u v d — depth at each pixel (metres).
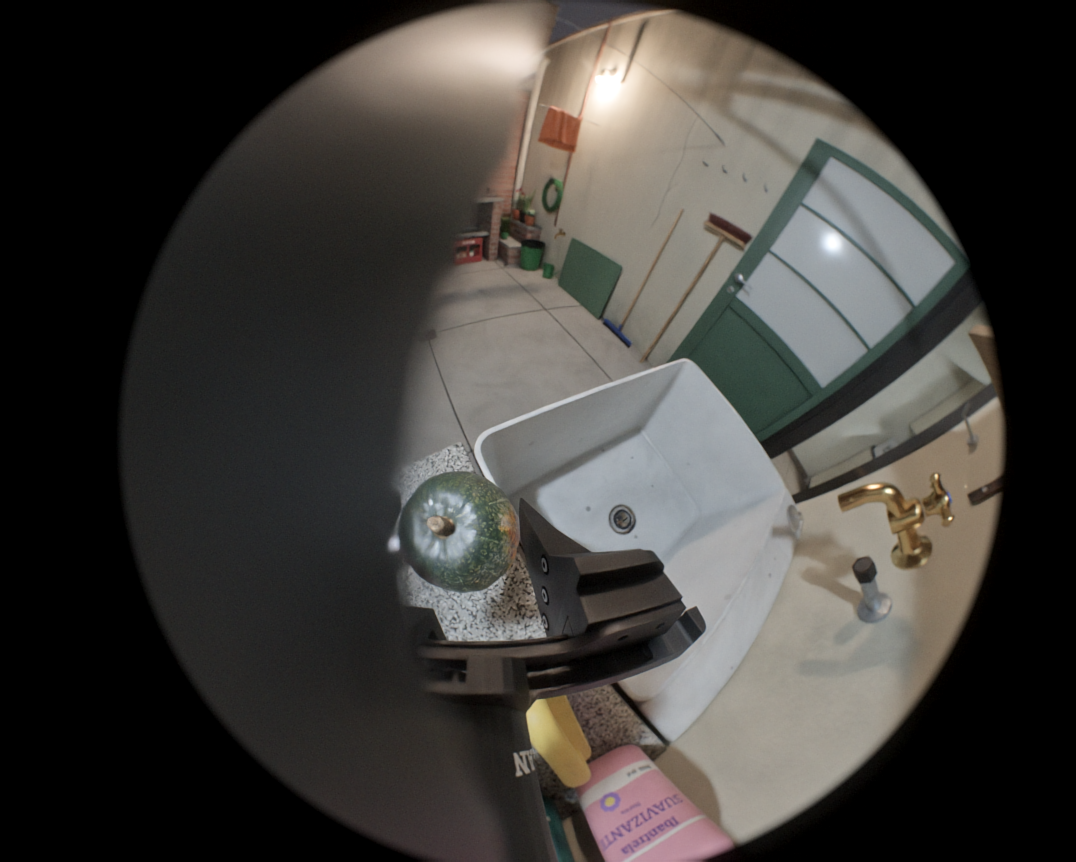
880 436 0.927
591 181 1.340
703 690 0.175
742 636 0.222
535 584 0.089
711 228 0.891
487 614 0.199
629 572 0.054
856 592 0.129
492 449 0.344
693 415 0.586
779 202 0.486
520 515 0.116
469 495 0.109
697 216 0.948
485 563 0.097
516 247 2.259
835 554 0.219
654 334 1.747
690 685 0.180
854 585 0.140
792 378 0.919
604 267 1.736
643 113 0.614
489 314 1.785
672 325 1.565
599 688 0.173
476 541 0.097
